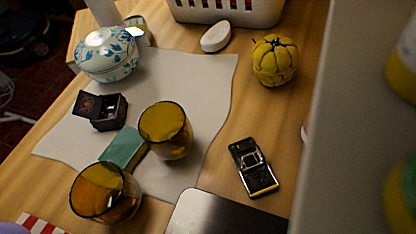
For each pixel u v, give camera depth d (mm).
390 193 79
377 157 95
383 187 88
